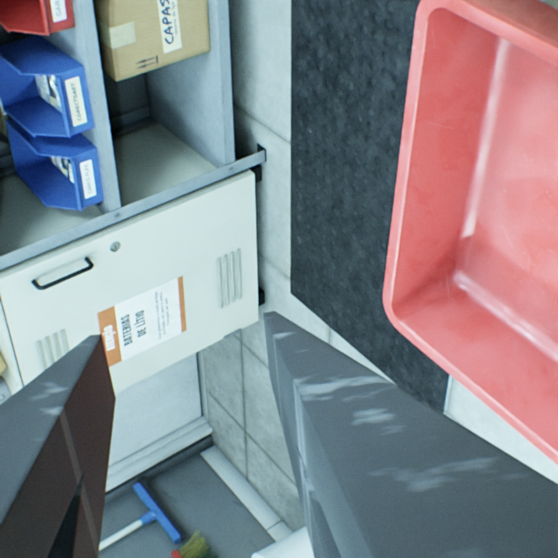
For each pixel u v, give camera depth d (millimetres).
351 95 2052
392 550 67
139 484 3475
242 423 3360
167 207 2332
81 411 102
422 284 516
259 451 3331
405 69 1870
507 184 468
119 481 3451
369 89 1991
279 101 2310
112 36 2038
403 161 453
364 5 1897
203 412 3653
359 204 2193
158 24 2096
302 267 2538
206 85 2314
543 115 431
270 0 2170
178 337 2600
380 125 2009
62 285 2240
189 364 3454
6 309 2172
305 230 2446
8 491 81
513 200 469
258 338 2961
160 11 2080
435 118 441
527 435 458
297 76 2196
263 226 2637
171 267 2439
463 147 464
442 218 490
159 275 2427
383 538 69
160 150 2539
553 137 431
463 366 486
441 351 494
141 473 3534
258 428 3254
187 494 3519
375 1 1863
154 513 3369
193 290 2538
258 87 2365
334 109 2125
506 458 77
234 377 3251
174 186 2324
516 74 434
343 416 87
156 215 2312
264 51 2276
